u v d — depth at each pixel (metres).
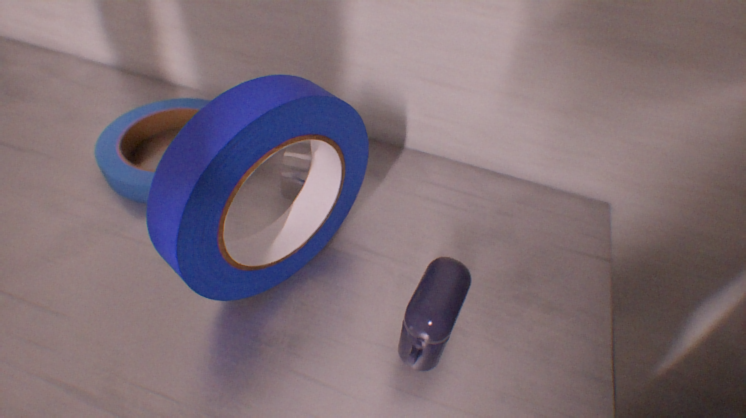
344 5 0.302
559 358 0.246
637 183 0.319
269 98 0.188
